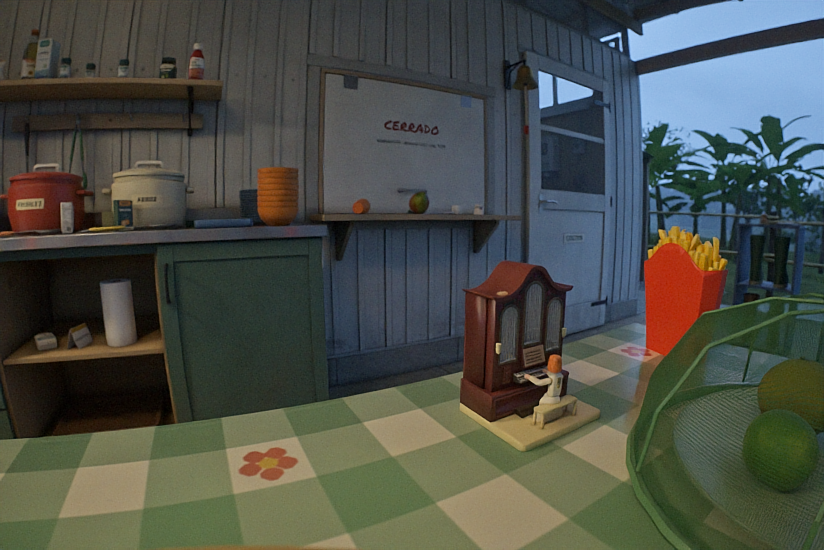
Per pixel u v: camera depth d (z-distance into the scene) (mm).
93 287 1481
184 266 1192
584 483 242
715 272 406
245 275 1297
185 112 1627
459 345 2535
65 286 1415
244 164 1796
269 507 220
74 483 205
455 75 2328
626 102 3269
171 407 1515
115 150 1495
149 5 1466
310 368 1442
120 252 1099
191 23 1575
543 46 2691
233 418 331
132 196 1230
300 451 288
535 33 2642
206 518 201
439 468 271
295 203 1431
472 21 2361
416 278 2339
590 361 478
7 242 878
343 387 2126
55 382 1321
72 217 1179
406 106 2192
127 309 1192
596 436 302
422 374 2330
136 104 1515
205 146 1701
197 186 1704
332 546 191
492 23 2441
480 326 338
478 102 2435
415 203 1959
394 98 2150
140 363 1609
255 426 321
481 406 336
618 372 436
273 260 1341
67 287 1420
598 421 327
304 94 1907
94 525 173
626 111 3275
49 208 1085
